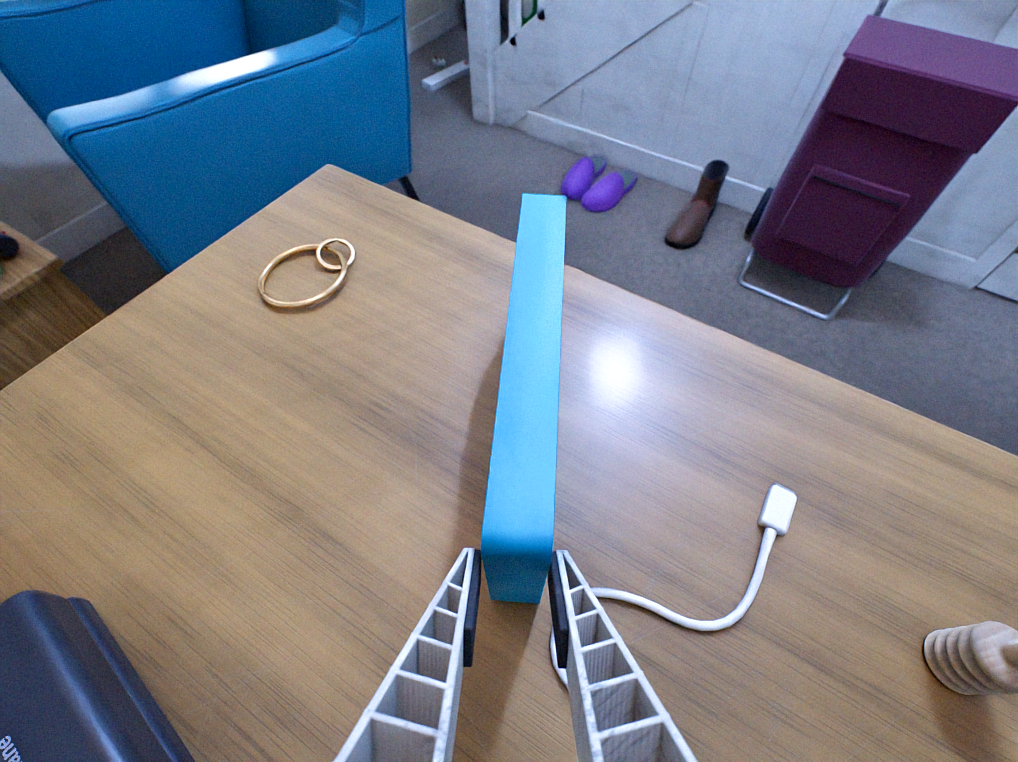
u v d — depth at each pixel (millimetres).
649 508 209
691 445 226
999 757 163
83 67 1062
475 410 235
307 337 258
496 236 306
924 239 1518
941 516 209
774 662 178
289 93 903
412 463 219
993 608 189
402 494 211
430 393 240
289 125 933
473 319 267
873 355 1388
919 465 223
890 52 1018
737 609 184
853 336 1427
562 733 165
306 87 919
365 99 1018
